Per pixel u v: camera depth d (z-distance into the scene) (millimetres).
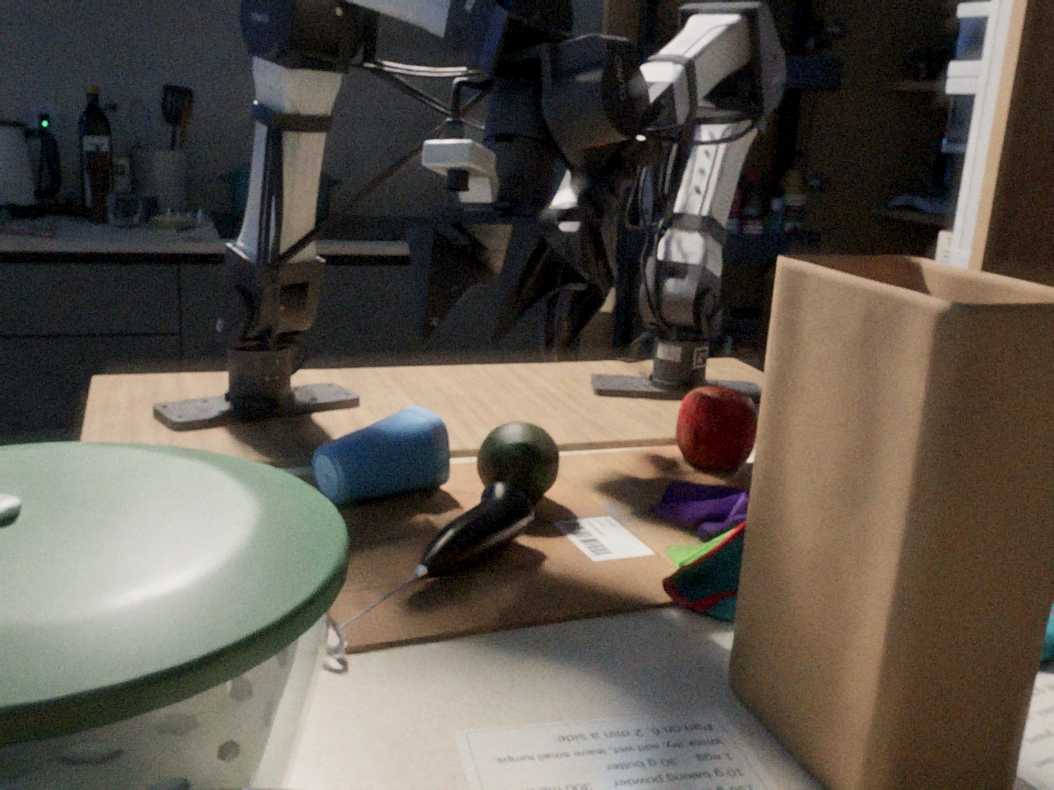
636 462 971
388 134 2926
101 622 340
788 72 2260
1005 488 449
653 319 1179
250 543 404
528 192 735
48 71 2613
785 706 540
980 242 1224
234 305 993
